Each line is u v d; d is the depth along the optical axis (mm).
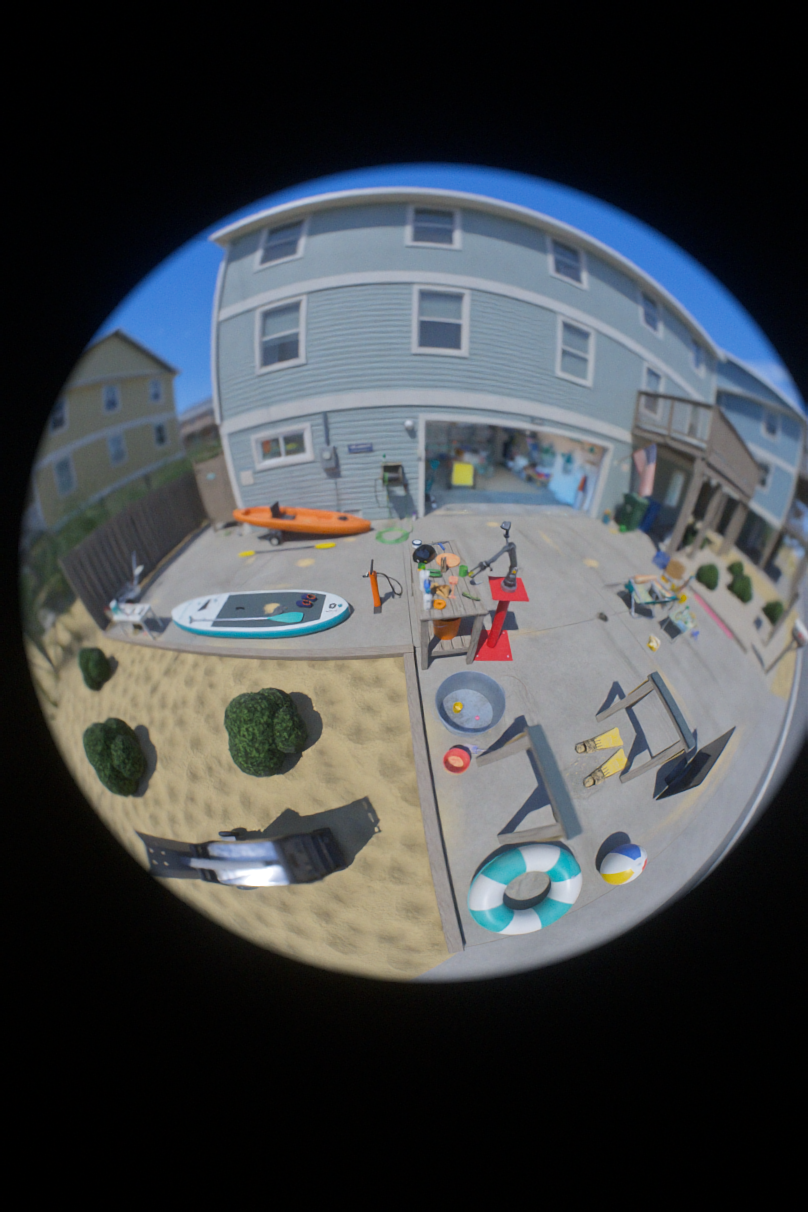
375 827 1117
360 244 1528
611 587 3458
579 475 6360
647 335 2626
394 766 1556
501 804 1272
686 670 1961
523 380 3778
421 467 4703
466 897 625
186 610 2518
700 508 6022
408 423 4069
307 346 2857
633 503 5029
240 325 2104
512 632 2758
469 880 754
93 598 1545
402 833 1094
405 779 1469
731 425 1923
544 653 2489
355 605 3082
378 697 2079
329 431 3984
